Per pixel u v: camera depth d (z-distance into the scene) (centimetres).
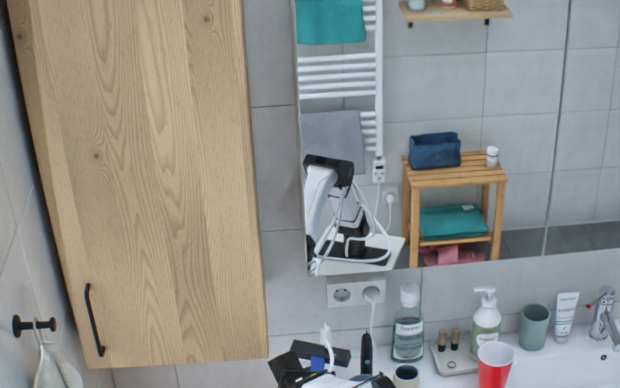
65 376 137.4
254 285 162.7
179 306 163.8
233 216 154.3
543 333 200.1
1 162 130.3
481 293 202.5
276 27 163.9
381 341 207.3
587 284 204.6
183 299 163.0
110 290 160.5
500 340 207.2
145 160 146.9
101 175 147.6
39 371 131.1
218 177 149.9
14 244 134.3
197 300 163.4
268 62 167.5
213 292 162.7
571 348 203.0
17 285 133.9
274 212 185.4
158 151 146.2
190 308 164.3
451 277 199.0
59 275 162.7
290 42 165.8
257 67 167.8
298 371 163.1
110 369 204.2
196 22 135.0
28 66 135.8
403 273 197.3
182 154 147.0
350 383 145.3
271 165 179.4
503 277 200.6
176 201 151.7
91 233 153.5
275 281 195.0
